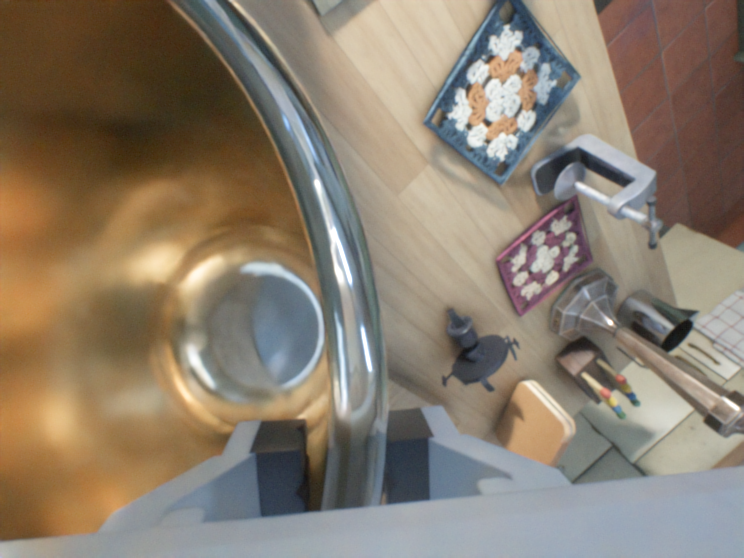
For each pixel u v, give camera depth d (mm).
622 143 492
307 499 89
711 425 464
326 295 73
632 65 1539
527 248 517
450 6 333
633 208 383
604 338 717
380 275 444
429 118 365
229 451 81
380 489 73
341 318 72
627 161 409
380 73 337
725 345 1616
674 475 53
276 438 86
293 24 295
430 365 557
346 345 72
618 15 1405
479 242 479
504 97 390
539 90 401
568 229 523
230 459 78
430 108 365
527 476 66
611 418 1771
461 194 433
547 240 518
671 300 749
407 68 344
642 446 1662
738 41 1697
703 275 1829
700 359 1689
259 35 79
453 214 442
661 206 2068
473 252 483
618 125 475
